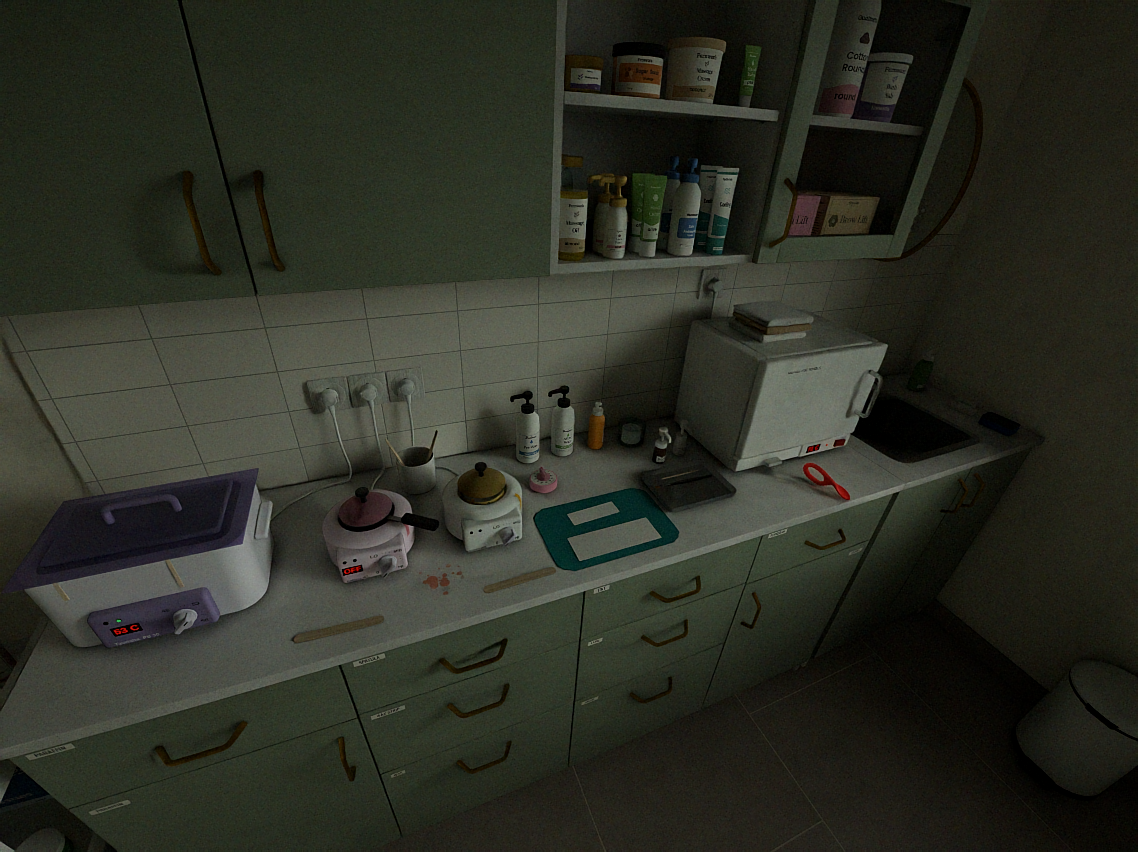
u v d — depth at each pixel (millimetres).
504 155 753
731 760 1496
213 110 597
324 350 1054
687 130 1118
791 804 1395
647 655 1230
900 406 1722
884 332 1769
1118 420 1364
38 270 605
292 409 1090
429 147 709
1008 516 1673
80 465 976
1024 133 1456
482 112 712
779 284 1459
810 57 860
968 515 1622
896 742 1553
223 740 815
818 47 856
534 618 973
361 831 1137
